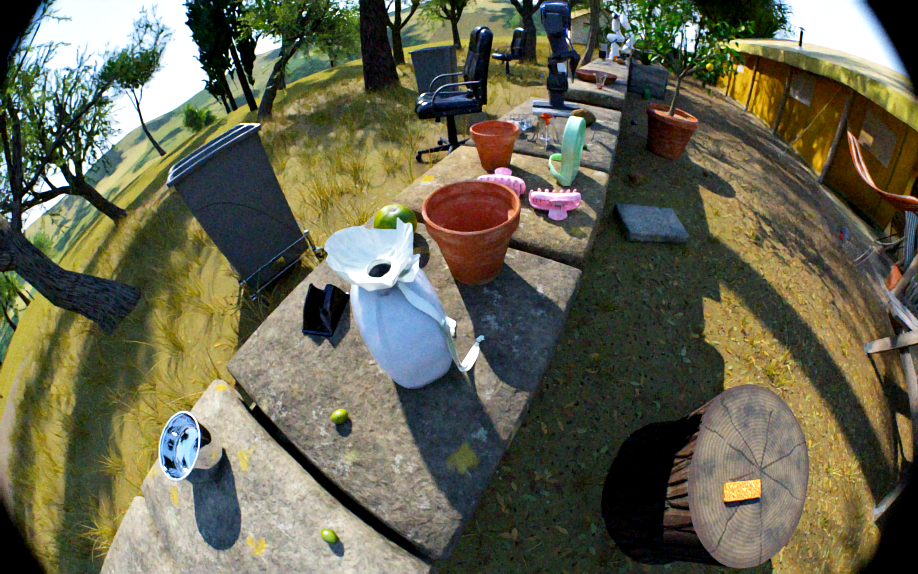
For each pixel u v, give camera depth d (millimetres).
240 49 7108
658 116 1939
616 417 897
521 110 1031
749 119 3991
